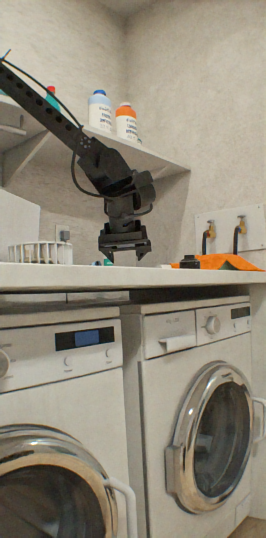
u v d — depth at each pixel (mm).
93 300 1651
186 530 931
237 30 1550
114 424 760
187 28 1719
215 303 1117
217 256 1199
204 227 1652
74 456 611
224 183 1601
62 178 1566
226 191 1595
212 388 982
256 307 1301
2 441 526
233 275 987
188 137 1715
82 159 813
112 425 755
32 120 1104
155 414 866
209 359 1072
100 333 748
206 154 1656
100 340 746
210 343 1087
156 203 1820
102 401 741
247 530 1170
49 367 646
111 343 770
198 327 1030
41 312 651
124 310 889
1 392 570
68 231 1533
